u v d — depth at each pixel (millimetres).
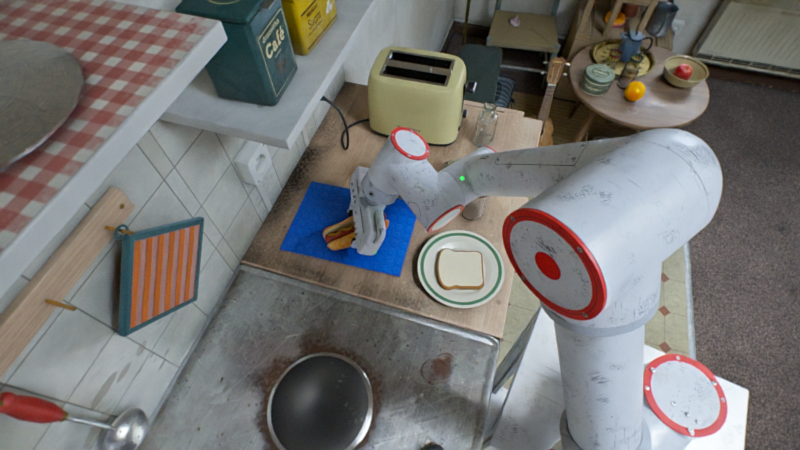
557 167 559
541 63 2740
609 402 478
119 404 699
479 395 801
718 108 2502
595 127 2228
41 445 575
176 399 802
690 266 1944
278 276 937
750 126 2420
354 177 949
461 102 1066
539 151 608
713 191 380
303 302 905
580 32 2206
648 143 395
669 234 362
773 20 2202
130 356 696
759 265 1945
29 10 403
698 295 1868
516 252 420
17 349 495
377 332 868
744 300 1854
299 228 1002
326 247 973
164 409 792
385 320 882
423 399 798
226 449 756
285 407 784
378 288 920
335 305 901
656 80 1960
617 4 2046
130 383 712
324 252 966
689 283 1897
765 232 2040
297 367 823
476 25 2829
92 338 613
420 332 867
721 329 1785
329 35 696
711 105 2516
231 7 503
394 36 1689
